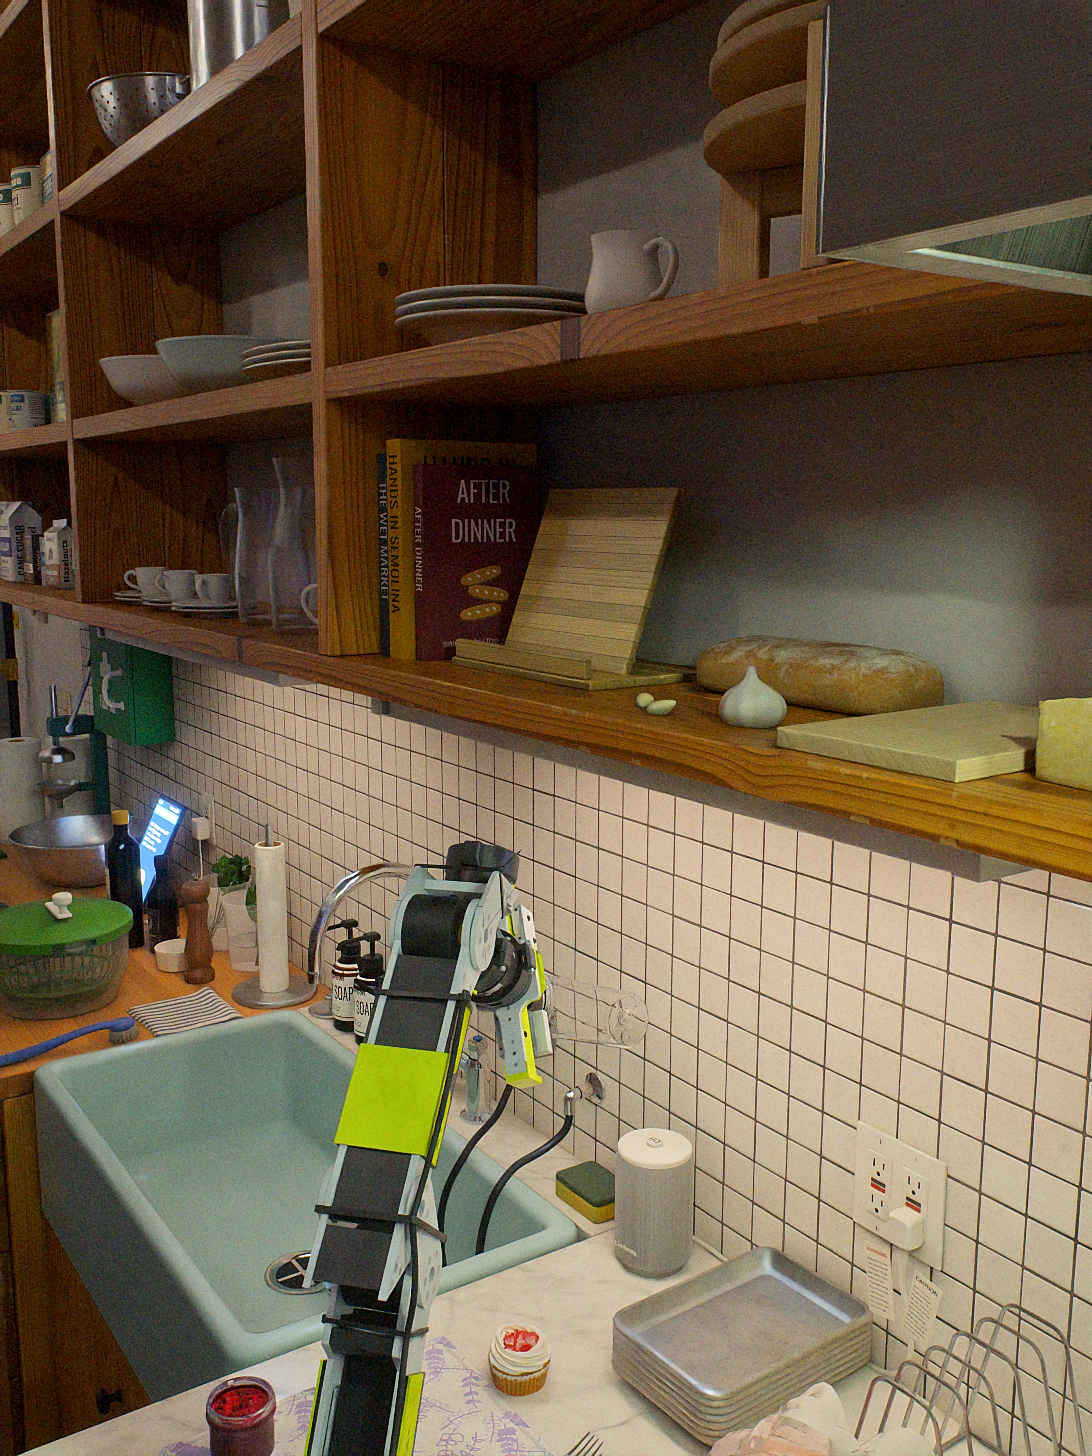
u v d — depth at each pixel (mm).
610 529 1463
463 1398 1342
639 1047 1700
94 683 3274
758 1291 1443
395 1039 966
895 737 973
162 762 3229
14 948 2285
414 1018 973
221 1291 1903
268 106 1785
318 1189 2178
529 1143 1884
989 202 398
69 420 2511
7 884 3196
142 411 2156
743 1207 1557
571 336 1161
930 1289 1298
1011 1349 1250
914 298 851
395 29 1498
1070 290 530
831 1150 1426
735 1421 1255
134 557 2606
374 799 2273
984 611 1191
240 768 2792
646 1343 1317
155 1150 2232
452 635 1609
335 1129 2192
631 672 1407
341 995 2270
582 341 1149
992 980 1228
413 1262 879
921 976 1299
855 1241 1409
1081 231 533
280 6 1889
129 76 2182
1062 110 375
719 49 994
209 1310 1475
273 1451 1267
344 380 1536
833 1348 1332
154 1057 2212
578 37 1523
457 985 979
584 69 1605
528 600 1557
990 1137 1247
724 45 983
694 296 1024
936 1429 1069
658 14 1452
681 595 1539
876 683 1145
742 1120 1544
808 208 923
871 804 922
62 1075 2122
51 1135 2031
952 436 1202
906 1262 1326
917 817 889
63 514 3604
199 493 2661
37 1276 2193
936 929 1278
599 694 1312
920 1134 1319
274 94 1733
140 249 2530
